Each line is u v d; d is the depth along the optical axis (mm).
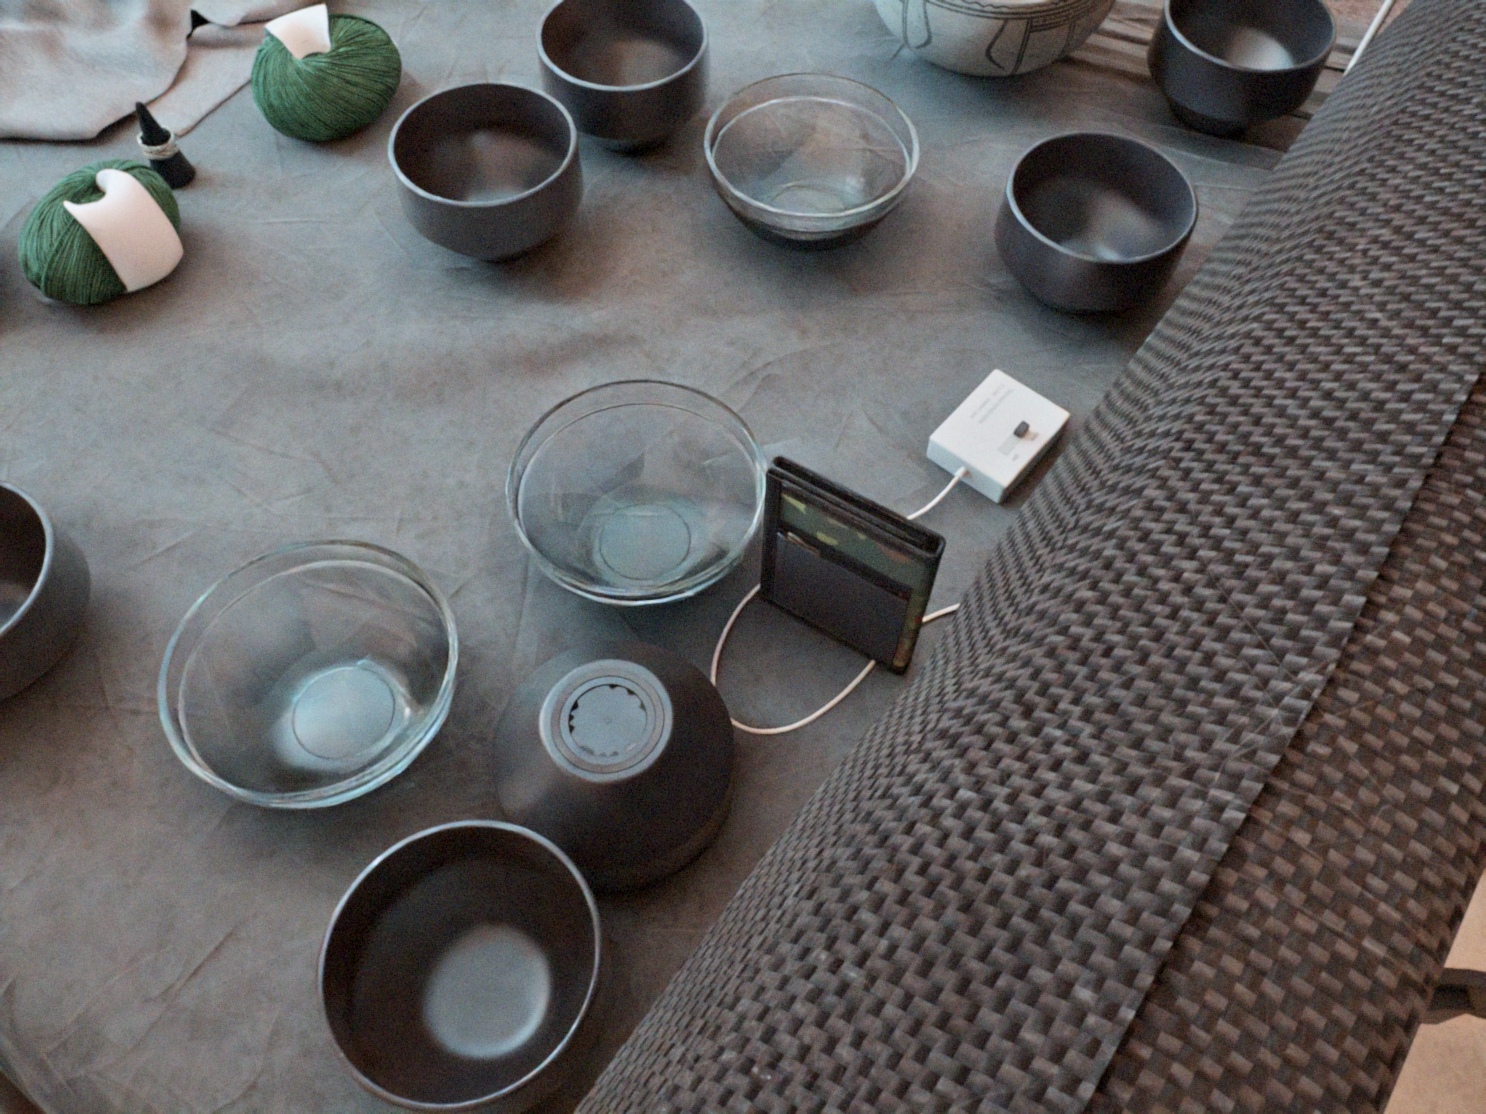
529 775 561
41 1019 569
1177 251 736
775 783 626
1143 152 781
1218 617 151
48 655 610
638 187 859
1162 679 148
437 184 820
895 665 653
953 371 775
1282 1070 116
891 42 950
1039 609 174
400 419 746
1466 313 172
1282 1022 118
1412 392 165
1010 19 817
